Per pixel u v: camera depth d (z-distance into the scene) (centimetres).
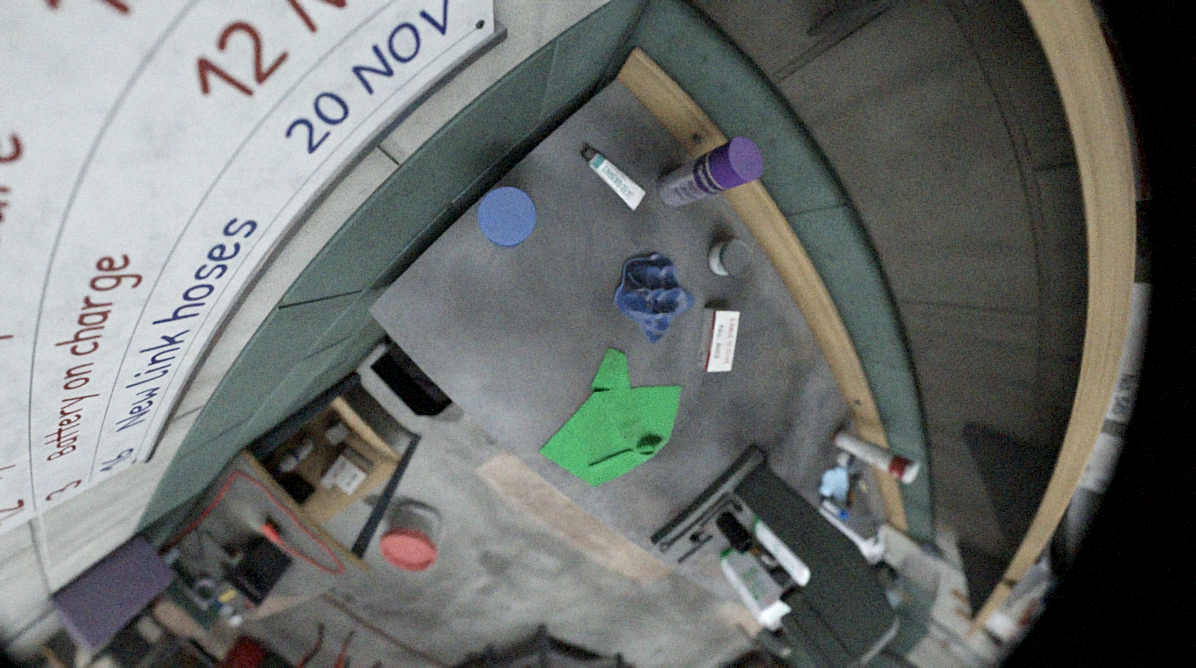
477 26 16.4
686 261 49.9
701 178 36.9
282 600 55.0
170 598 42.0
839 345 42.4
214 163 9.8
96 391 8.6
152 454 17.5
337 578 56.1
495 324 49.5
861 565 15.5
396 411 136.8
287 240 18.4
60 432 6.3
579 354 49.3
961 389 17.6
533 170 50.5
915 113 14.2
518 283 49.8
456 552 133.0
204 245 12.2
